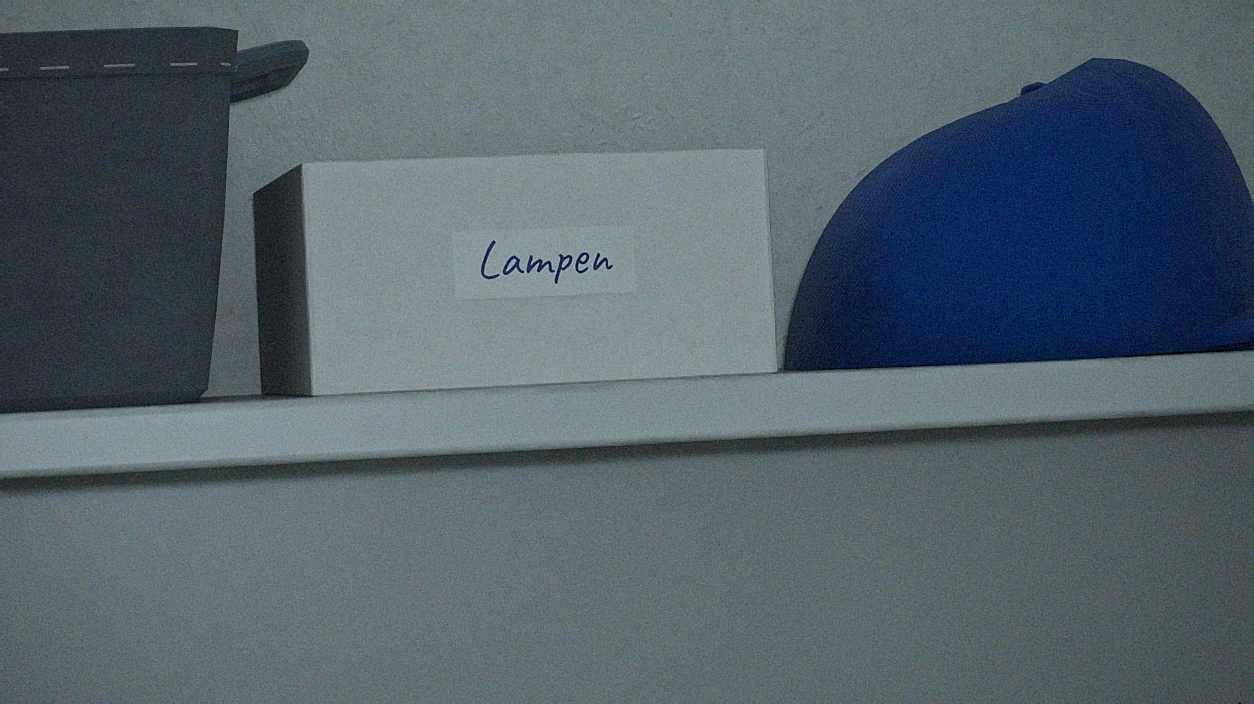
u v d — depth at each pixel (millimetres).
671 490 1079
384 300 899
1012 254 941
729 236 926
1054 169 950
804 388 901
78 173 870
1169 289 946
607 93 1095
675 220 922
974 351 940
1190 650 1120
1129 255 942
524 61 1088
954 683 1100
